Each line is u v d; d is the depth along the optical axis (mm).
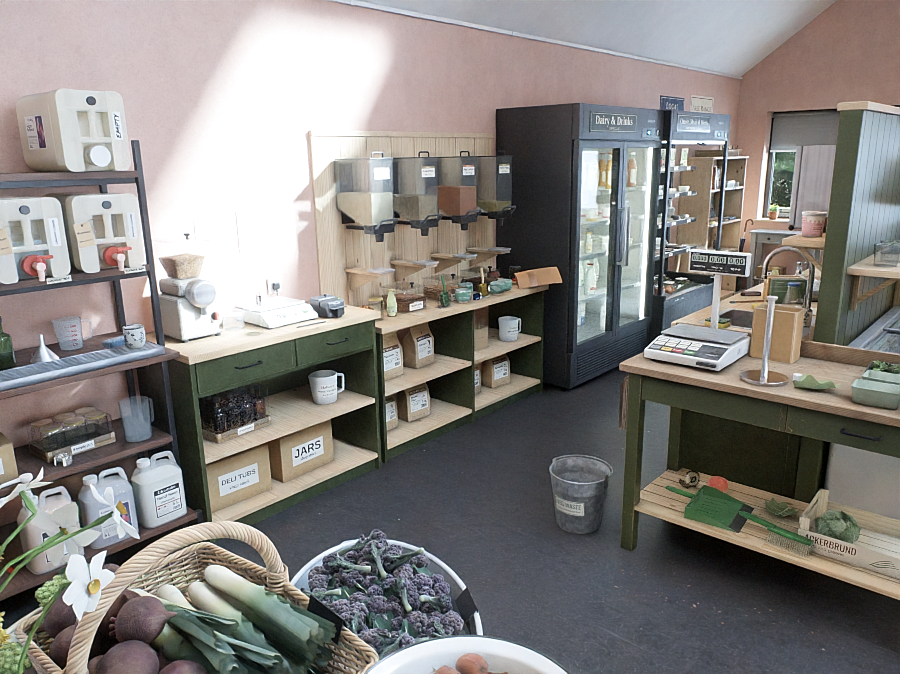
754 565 2899
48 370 2466
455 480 3708
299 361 3313
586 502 3102
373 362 3695
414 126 4362
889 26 7185
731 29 6791
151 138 3144
